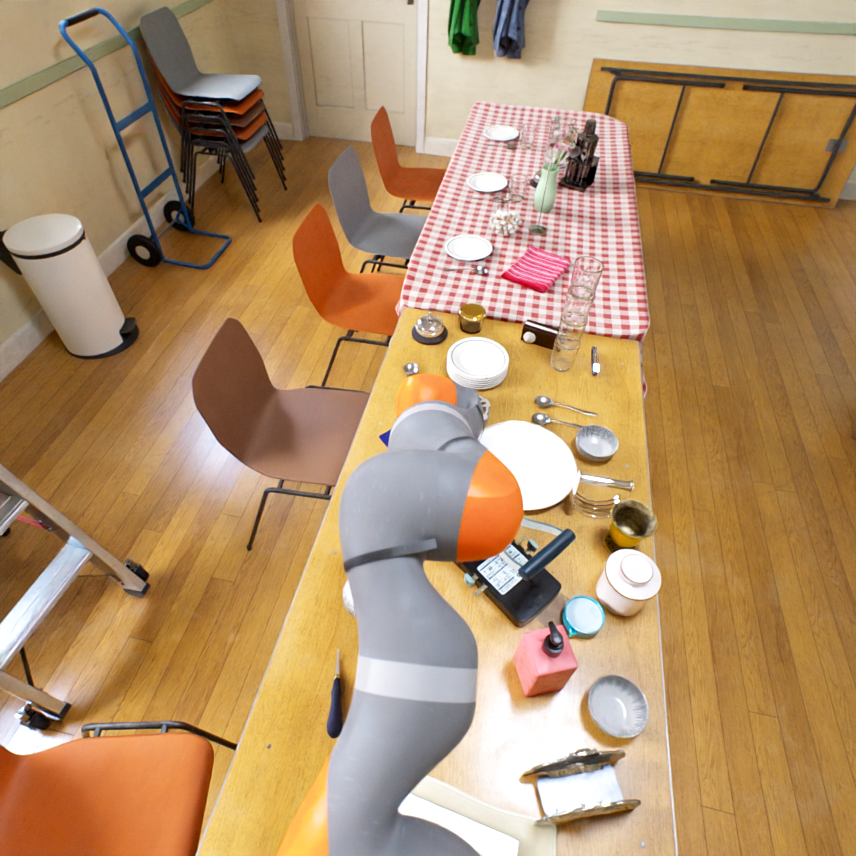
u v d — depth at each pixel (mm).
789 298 3103
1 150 2426
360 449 1426
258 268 3233
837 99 3473
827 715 1679
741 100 3571
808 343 2844
